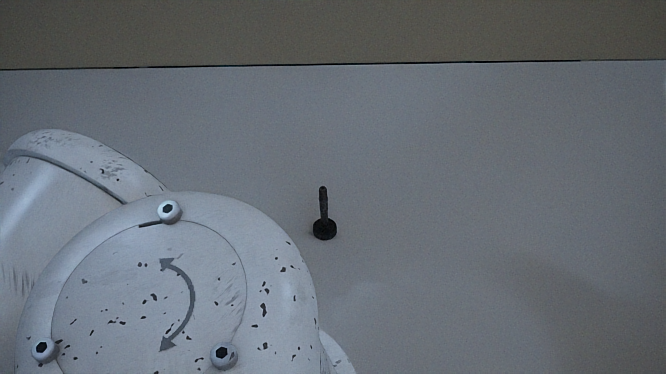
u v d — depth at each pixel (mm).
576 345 649
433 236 715
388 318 667
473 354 646
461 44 833
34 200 305
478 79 831
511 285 683
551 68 839
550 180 750
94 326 257
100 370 249
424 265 697
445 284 686
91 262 270
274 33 826
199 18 815
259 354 243
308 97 821
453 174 757
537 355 644
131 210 278
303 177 759
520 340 652
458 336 656
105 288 264
